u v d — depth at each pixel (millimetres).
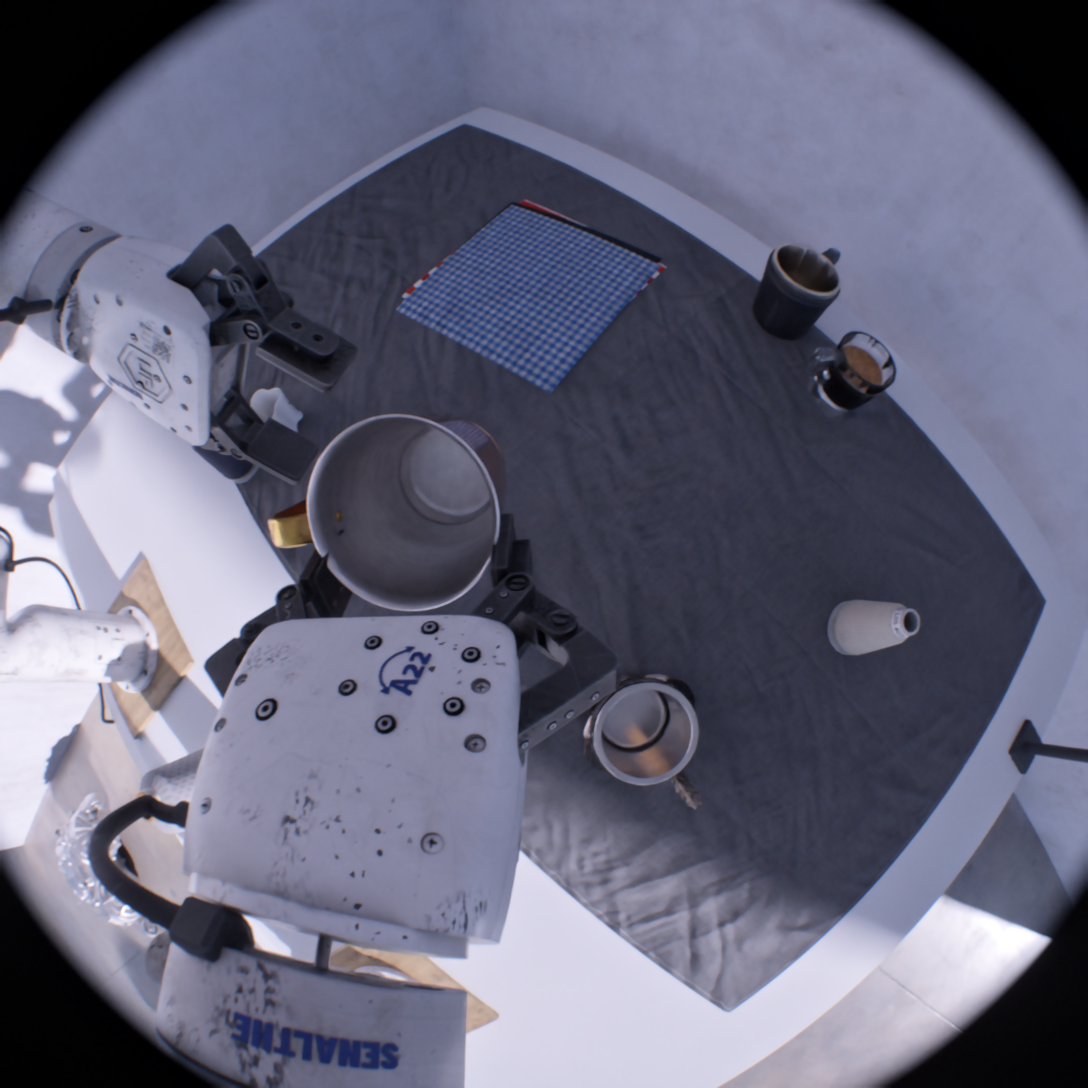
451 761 102
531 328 536
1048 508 498
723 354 519
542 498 491
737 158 561
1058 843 799
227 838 79
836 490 475
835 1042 821
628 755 397
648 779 324
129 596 486
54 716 1074
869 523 465
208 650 475
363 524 226
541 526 484
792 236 617
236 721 109
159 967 55
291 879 73
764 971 355
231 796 89
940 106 245
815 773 410
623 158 734
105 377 170
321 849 80
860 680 428
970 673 415
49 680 306
